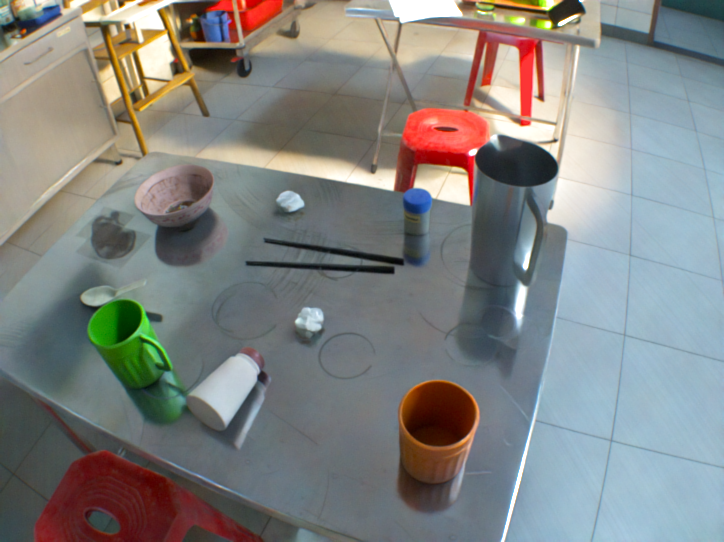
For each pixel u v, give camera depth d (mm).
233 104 2883
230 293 815
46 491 1332
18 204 1993
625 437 1345
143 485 900
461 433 600
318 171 2338
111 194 1037
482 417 635
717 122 2535
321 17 3860
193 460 618
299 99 2855
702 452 1268
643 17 3198
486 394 658
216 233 919
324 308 781
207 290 823
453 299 774
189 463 616
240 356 680
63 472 1379
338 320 763
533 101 2699
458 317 750
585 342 1592
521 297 767
